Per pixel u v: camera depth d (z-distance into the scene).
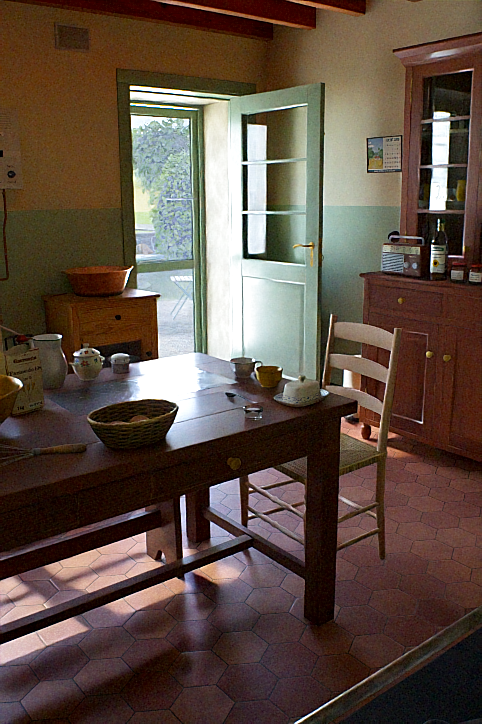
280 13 4.126
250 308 4.901
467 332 3.229
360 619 2.227
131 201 4.281
